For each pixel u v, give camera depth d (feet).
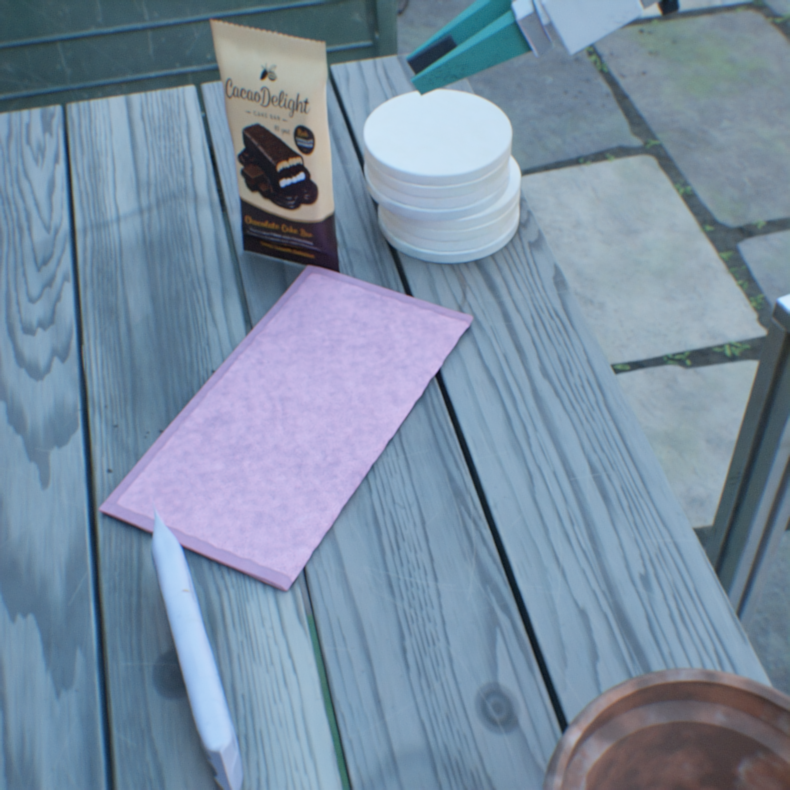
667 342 6.478
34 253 2.764
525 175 7.548
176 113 3.146
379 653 2.013
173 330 2.573
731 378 6.281
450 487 2.255
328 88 3.209
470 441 2.332
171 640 2.041
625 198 7.353
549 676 1.983
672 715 1.617
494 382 2.440
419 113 2.671
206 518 2.198
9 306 2.640
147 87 5.583
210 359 2.509
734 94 8.104
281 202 2.548
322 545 2.170
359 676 1.984
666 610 2.056
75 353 2.533
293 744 1.903
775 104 8.008
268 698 1.960
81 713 1.951
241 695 1.965
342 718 1.932
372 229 2.792
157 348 2.536
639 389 6.243
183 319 2.596
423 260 2.710
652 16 8.848
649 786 1.695
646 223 7.180
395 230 2.708
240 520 2.192
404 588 2.101
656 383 6.270
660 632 2.026
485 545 2.160
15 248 2.779
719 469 5.860
